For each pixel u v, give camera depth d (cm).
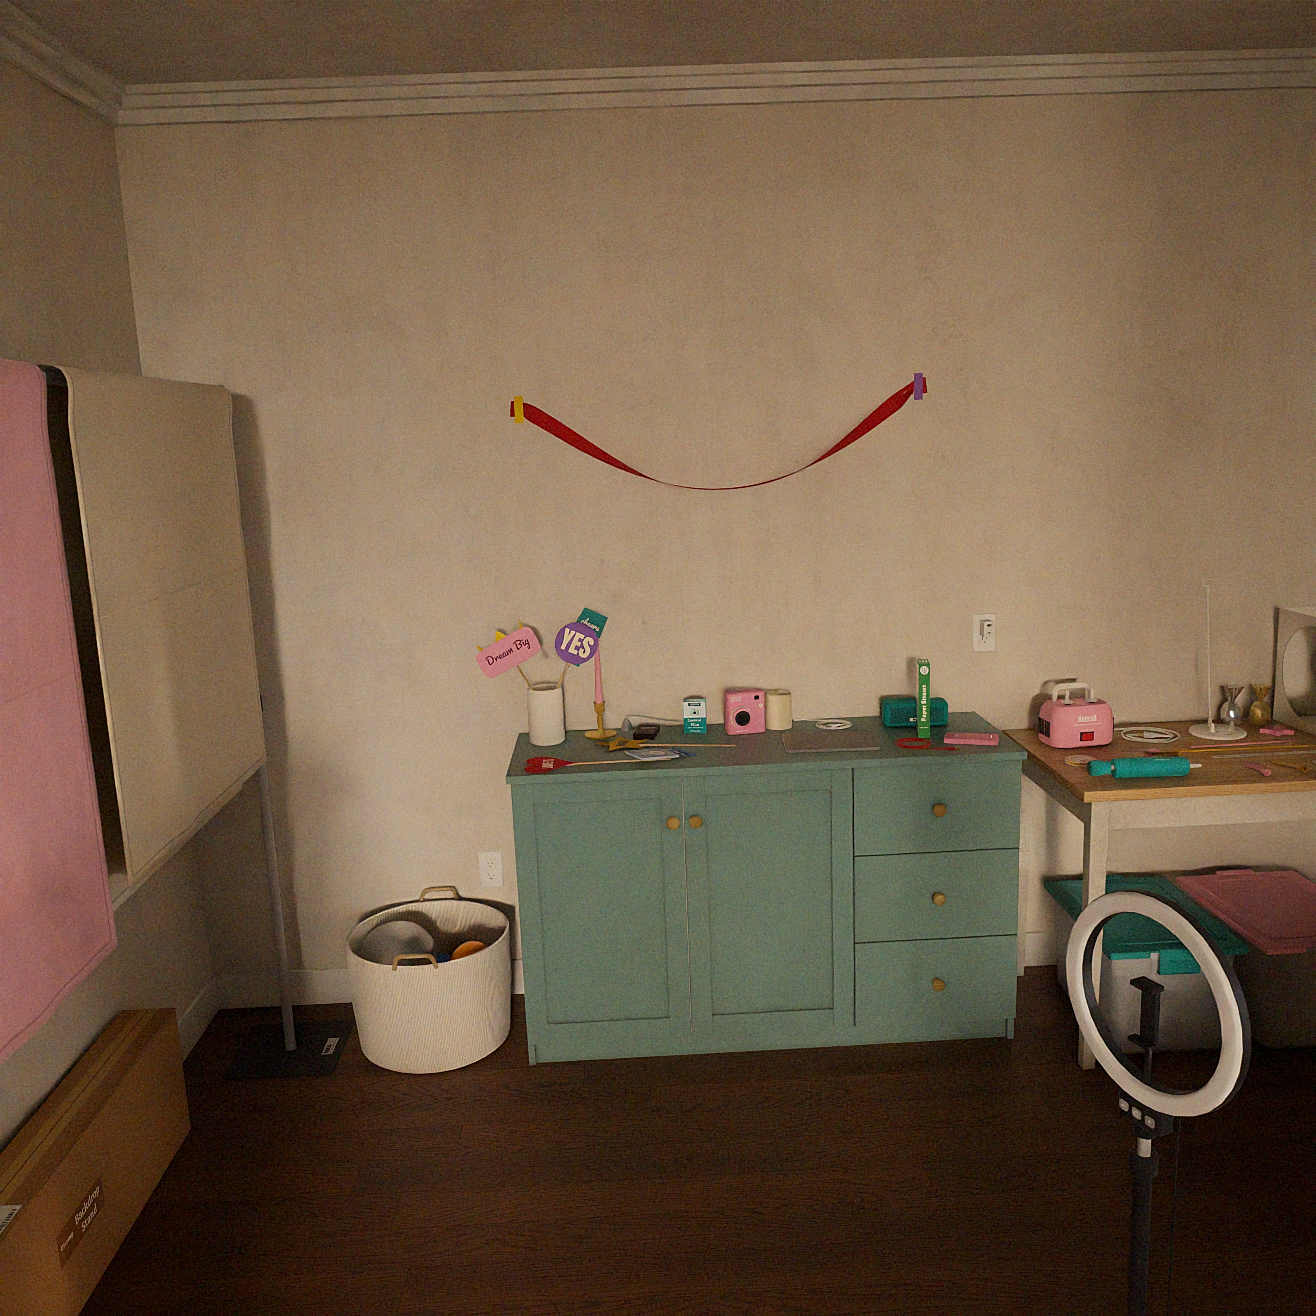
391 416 326.6
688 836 304.6
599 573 336.8
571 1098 300.6
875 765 301.6
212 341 321.2
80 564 222.3
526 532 333.9
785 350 327.1
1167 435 335.2
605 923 309.1
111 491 220.5
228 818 346.4
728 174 317.9
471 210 317.3
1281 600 345.4
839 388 329.5
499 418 327.8
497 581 336.2
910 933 311.8
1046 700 348.5
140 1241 252.0
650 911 308.9
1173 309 328.7
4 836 176.4
